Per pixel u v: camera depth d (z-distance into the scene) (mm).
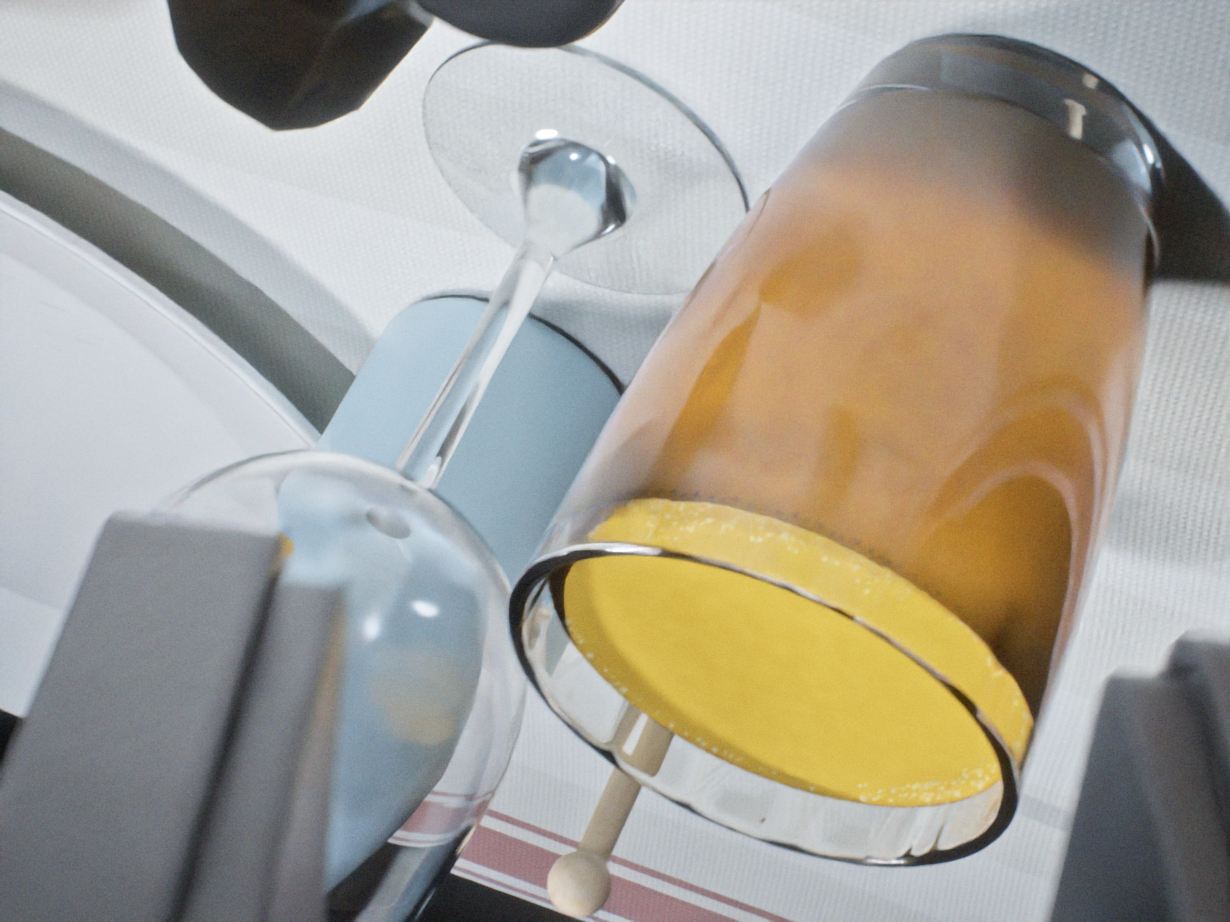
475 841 788
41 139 588
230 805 69
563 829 764
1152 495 530
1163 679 80
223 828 68
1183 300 480
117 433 666
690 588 405
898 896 715
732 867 741
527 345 559
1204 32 428
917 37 454
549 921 2844
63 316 630
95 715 70
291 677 74
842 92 473
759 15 466
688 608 410
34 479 705
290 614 77
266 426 612
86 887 63
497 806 769
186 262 604
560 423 557
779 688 419
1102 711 82
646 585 410
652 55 485
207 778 68
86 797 66
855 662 403
